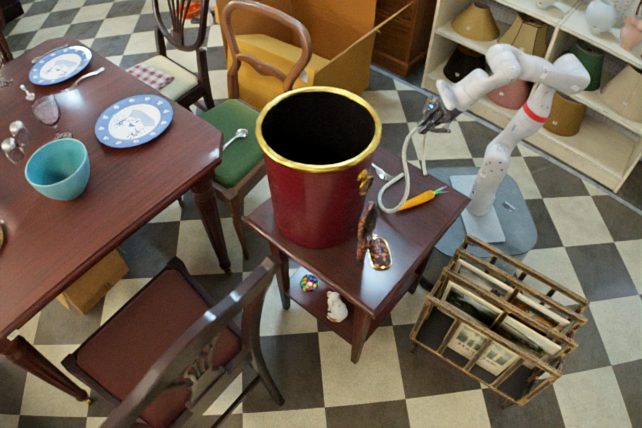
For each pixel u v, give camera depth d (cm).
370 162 113.4
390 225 137.2
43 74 159.7
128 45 306.8
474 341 143.6
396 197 143.8
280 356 175.2
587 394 165.7
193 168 130.6
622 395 164.8
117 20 330.5
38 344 172.9
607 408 161.9
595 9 183.0
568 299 191.9
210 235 169.2
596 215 221.2
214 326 79.9
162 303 135.0
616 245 210.0
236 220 176.3
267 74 175.1
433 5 258.4
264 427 158.6
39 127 141.8
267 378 149.1
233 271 197.6
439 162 240.0
